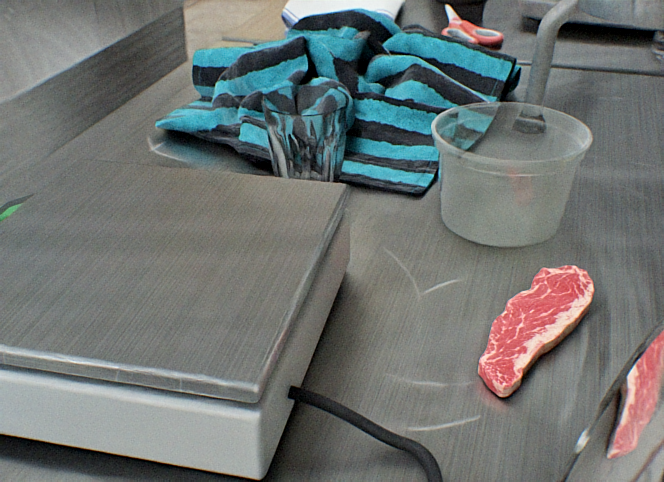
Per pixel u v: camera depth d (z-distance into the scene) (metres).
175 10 3.177
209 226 0.475
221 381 0.354
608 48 1.001
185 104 0.849
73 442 0.398
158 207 0.497
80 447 0.400
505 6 1.189
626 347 0.480
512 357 0.457
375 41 0.831
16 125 2.343
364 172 0.687
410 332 0.496
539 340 0.471
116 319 0.394
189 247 0.454
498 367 0.450
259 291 0.414
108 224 0.479
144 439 0.384
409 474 0.395
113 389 0.376
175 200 0.505
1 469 0.402
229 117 0.763
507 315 0.493
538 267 0.559
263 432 0.368
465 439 0.415
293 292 0.413
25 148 2.397
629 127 0.777
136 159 0.728
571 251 0.577
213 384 0.355
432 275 0.552
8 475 0.398
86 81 2.649
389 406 0.438
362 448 0.411
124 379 0.366
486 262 0.566
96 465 0.403
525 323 0.484
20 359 0.376
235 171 0.703
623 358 0.471
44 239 0.464
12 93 2.249
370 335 0.494
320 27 0.883
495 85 0.810
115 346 0.375
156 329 0.387
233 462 0.377
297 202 0.500
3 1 2.159
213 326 0.388
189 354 0.369
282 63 0.749
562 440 0.414
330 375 0.461
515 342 0.469
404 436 0.418
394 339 0.490
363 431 0.404
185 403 0.368
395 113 0.736
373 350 0.481
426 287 0.539
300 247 0.452
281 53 0.745
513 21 1.116
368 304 0.523
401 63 0.793
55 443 0.404
